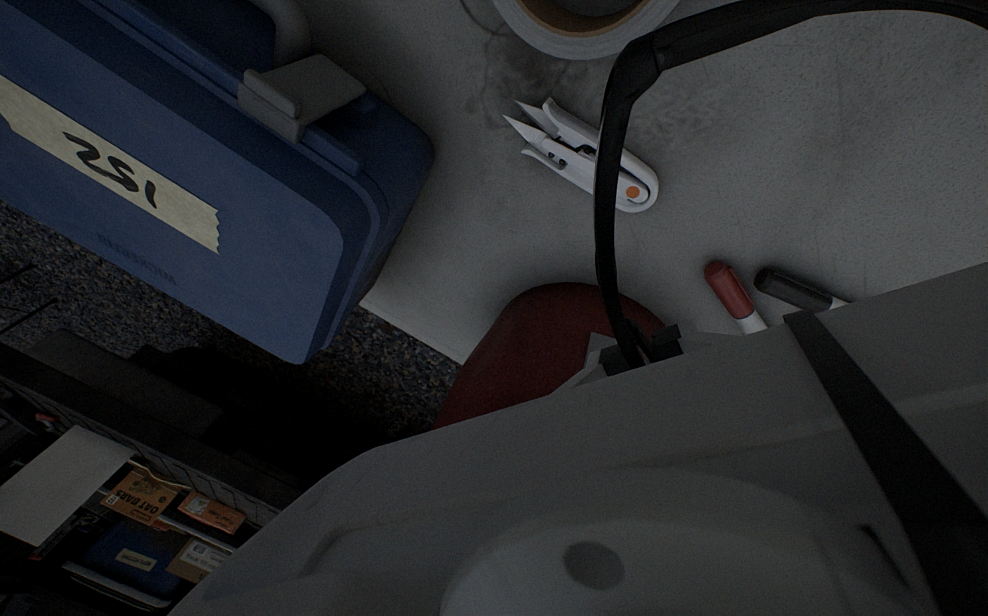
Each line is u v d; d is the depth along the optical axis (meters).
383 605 0.054
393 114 0.279
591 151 0.272
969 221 0.234
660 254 0.310
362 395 2.451
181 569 1.832
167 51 0.204
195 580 1.830
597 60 0.235
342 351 2.147
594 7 0.219
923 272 0.261
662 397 0.081
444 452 0.103
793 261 0.282
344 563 0.081
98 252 0.315
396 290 0.441
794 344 0.077
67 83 0.200
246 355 2.590
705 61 0.220
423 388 2.140
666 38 0.095
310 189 0.211
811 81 0.212
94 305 2.776
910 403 0.053
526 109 0.257
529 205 0.316
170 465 1.269
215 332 2.483
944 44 0.188
